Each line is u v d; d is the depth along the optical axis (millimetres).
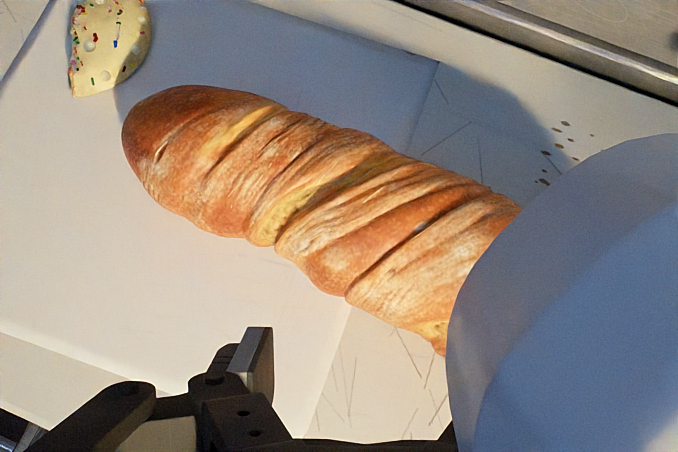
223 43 512
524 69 514
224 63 506
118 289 449
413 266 397
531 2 497
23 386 428
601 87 511
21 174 473
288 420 426
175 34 513
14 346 435
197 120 423
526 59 517
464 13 523
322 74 506
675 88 504
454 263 394
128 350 436
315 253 414
